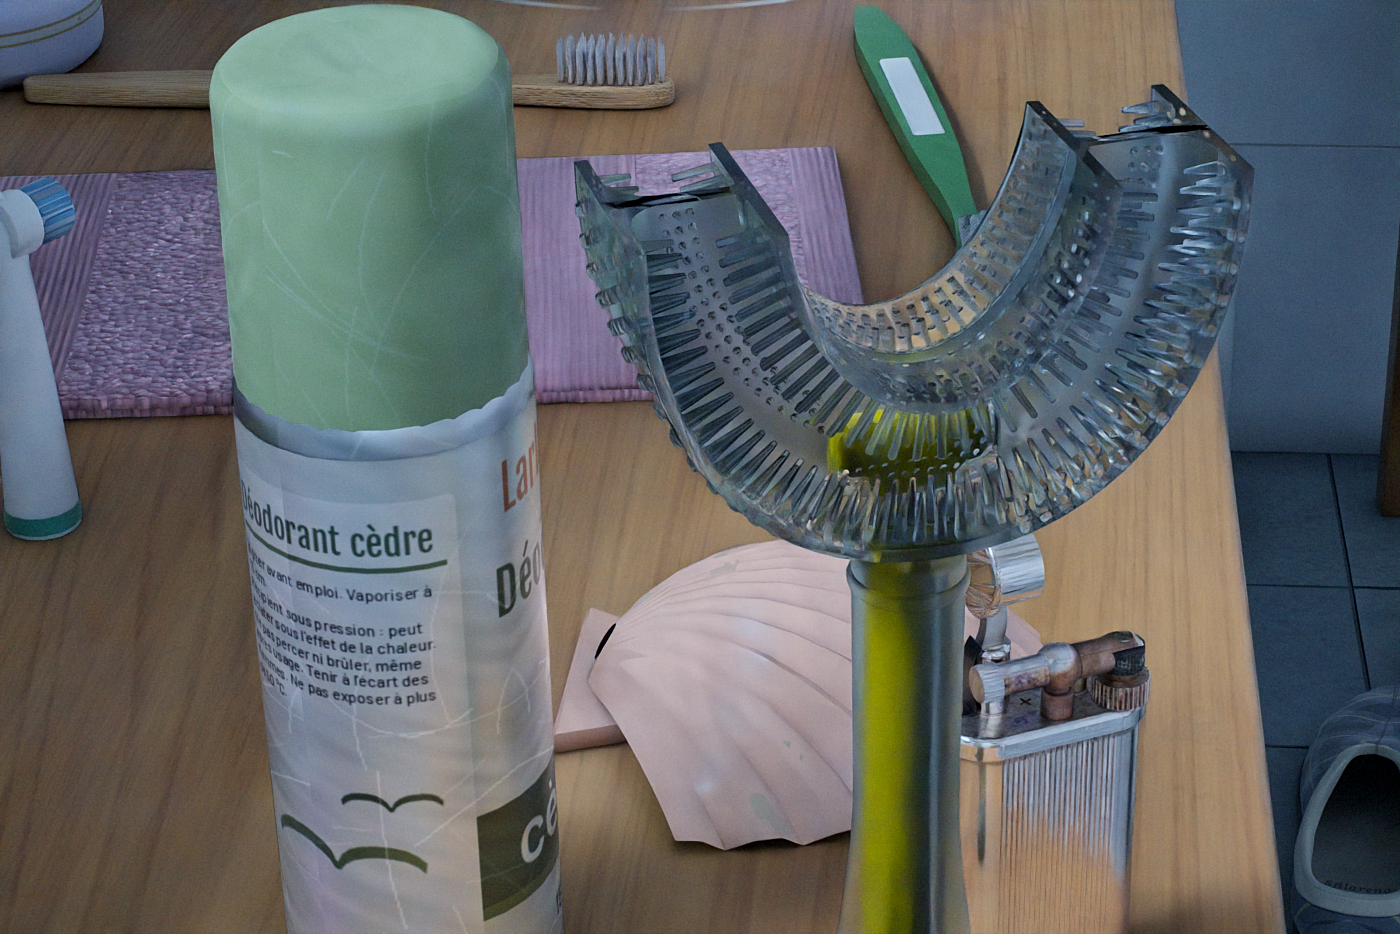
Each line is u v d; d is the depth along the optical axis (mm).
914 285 748
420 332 455
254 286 457
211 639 620
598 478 672
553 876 518
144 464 682
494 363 466
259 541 481
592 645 607
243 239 456
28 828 567
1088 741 497
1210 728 585
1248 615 621
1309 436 2413
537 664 497
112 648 618
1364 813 1996
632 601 629
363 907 502
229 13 913
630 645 585
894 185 797
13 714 599
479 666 484
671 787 561
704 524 654
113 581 640
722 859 554
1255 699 594
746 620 575
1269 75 2279
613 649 590
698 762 563
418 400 460
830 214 771
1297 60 2271
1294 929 1898
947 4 904
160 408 700
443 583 474
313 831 499
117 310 737
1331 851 1959
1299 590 2250
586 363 707
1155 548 641
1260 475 2393
